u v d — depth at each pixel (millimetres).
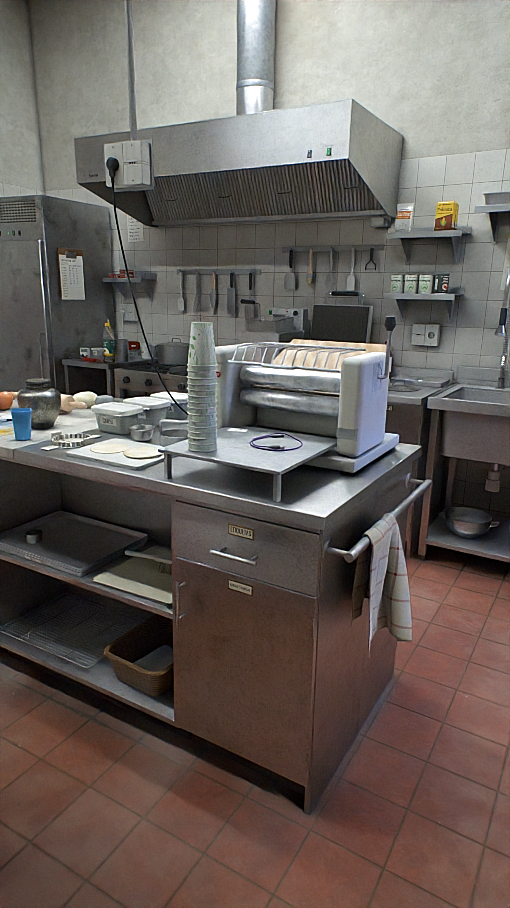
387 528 1599
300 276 3854
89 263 4388
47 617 2372
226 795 1706
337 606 1601
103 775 1769
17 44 4459
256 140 3014
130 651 2069
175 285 4364
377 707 2071
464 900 1441
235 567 1571
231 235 4044
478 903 1436
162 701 1903
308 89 3580
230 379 1873
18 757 1833
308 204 3718
